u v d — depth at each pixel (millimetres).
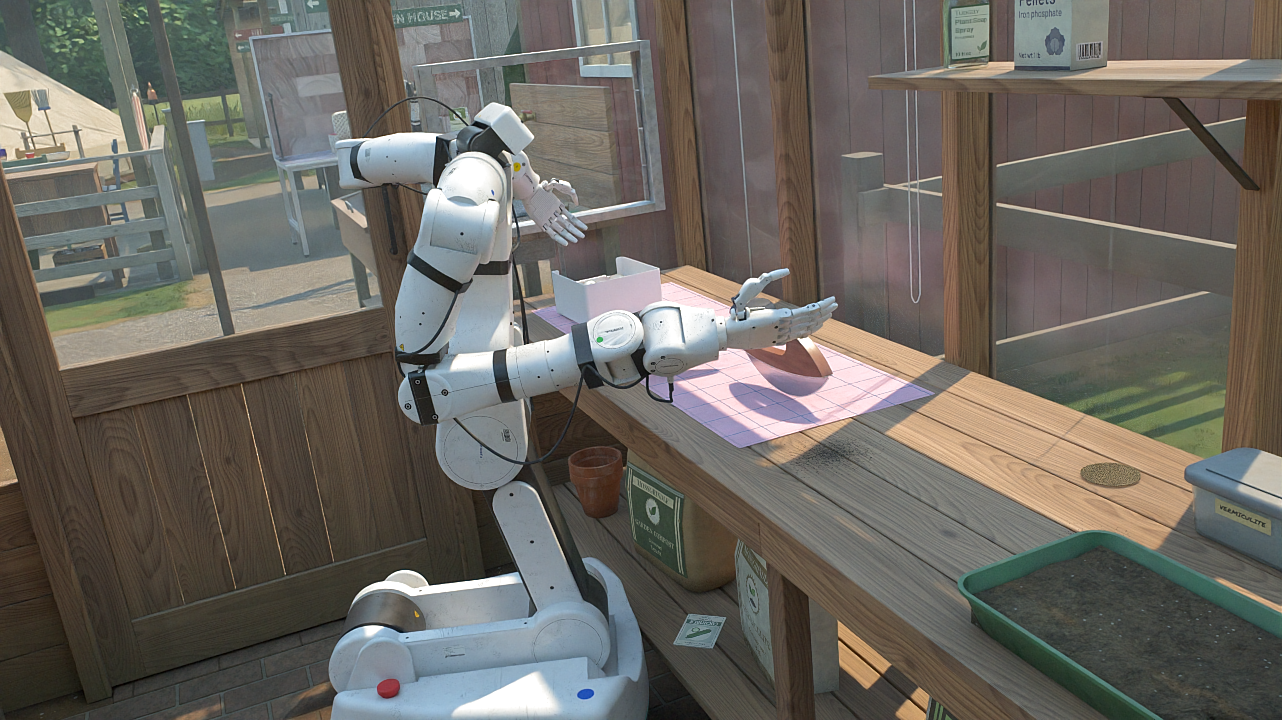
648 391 1600
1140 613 1069
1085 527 1332
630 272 2616
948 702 1154
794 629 1551
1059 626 1070
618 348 1535
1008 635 1079
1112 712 967
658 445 1778
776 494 1511
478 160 1598
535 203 2395
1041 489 1443
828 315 1610
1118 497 1399
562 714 1758
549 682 1834
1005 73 1462
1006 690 1042
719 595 2281
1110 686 947
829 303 1576
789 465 1601
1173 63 1349
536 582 1900
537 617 1905
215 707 2510
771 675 1937
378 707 1824
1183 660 996
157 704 2547
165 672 2679
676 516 2250
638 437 1897
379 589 2030
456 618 2060
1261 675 962
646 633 2168
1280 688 941
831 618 1884
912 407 1775
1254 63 1243
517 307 2690
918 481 1505
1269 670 967
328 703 2478
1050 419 1668
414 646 1884
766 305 2210
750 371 2029
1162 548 1266
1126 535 1303
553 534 1875
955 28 1568
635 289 2450
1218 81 1114
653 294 2476
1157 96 1188
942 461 1560
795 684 1579
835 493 1495
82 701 2601
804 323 1601
